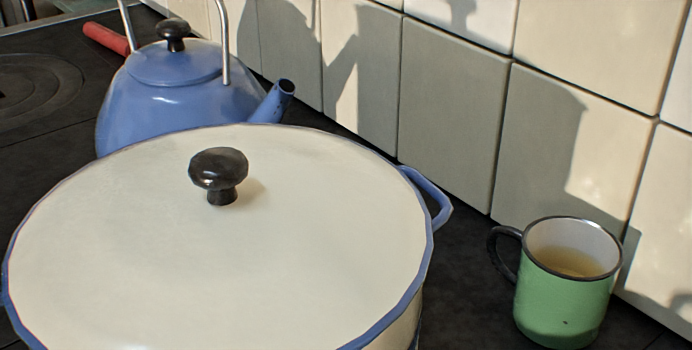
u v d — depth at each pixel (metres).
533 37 0.529
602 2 0.473
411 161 0.708
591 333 0.512
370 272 0.347
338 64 0.748
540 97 0.546
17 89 0.871
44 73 0.908
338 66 0.749
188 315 0.317
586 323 0.501
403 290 0.346
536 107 0.553
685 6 0.432
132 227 0.361
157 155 0.424
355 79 0.733
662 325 0.541
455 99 0.623
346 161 0.427
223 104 0.639
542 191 0.581
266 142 0.436
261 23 0.842
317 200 0.382
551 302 0.494
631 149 0.498
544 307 0.500
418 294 0.377
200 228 0.359
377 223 0.376
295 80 0.829
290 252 0.346
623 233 0.538
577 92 0.517
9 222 0.642
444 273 0.588
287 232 0.358
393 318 0.332
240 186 0.389
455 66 0.607
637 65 0.469
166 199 0.380
